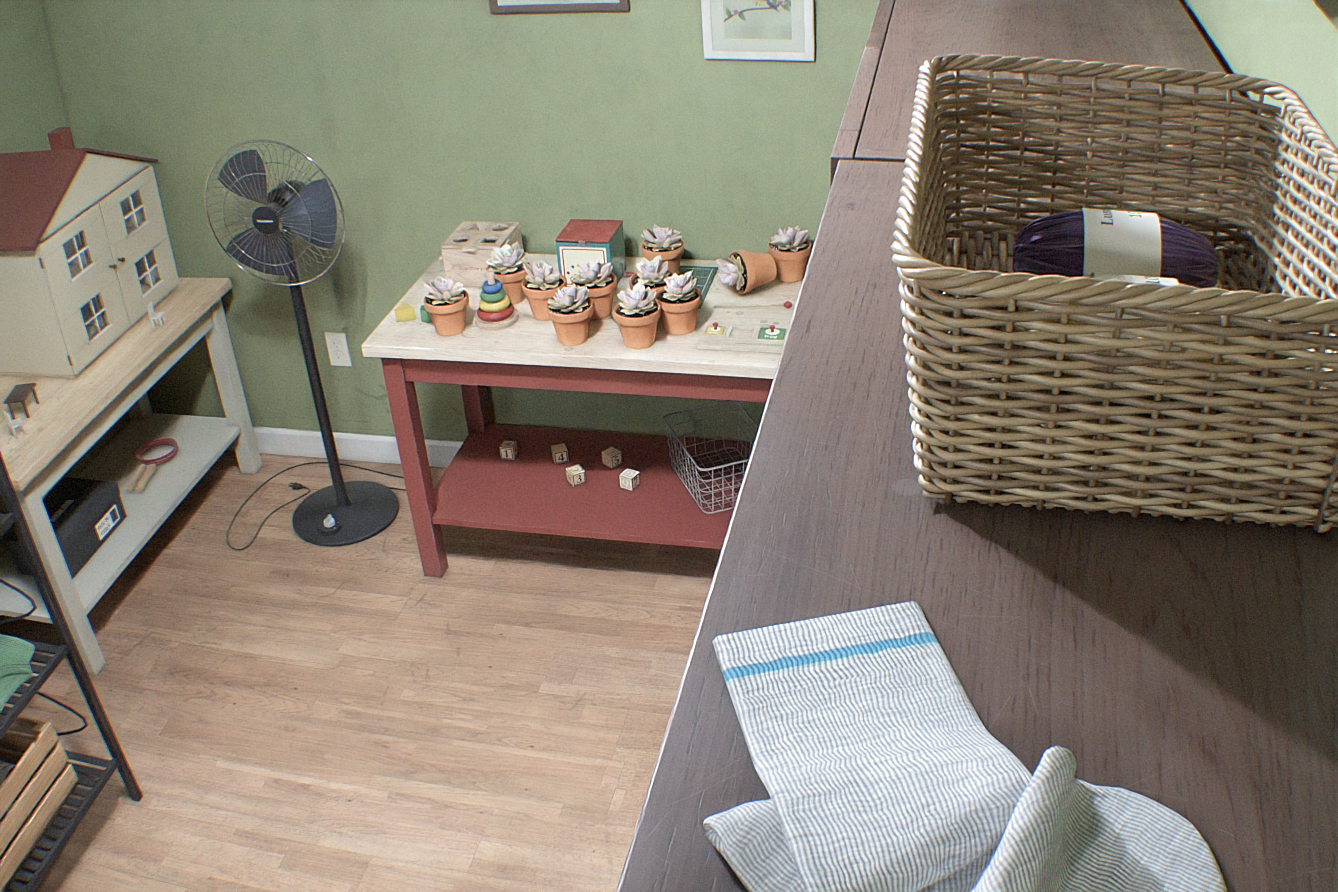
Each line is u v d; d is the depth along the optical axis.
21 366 3.230
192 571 3.573
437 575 3.502
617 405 3.731
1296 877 0.406
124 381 3.209
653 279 3.072
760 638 0.529
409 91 3.304
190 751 2.958
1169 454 0.557
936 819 0.422
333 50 3.275
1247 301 0.497
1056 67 0.790
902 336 0.750
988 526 0.590
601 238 3.195
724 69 3.108
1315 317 0.493
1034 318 0.527
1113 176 0.820
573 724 3.010
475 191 3.435
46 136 3.458
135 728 3.027
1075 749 0.469
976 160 0.833
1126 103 0.792
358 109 3.361
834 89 3.080
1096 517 0.591
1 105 3.237
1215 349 0.515
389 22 3.201
